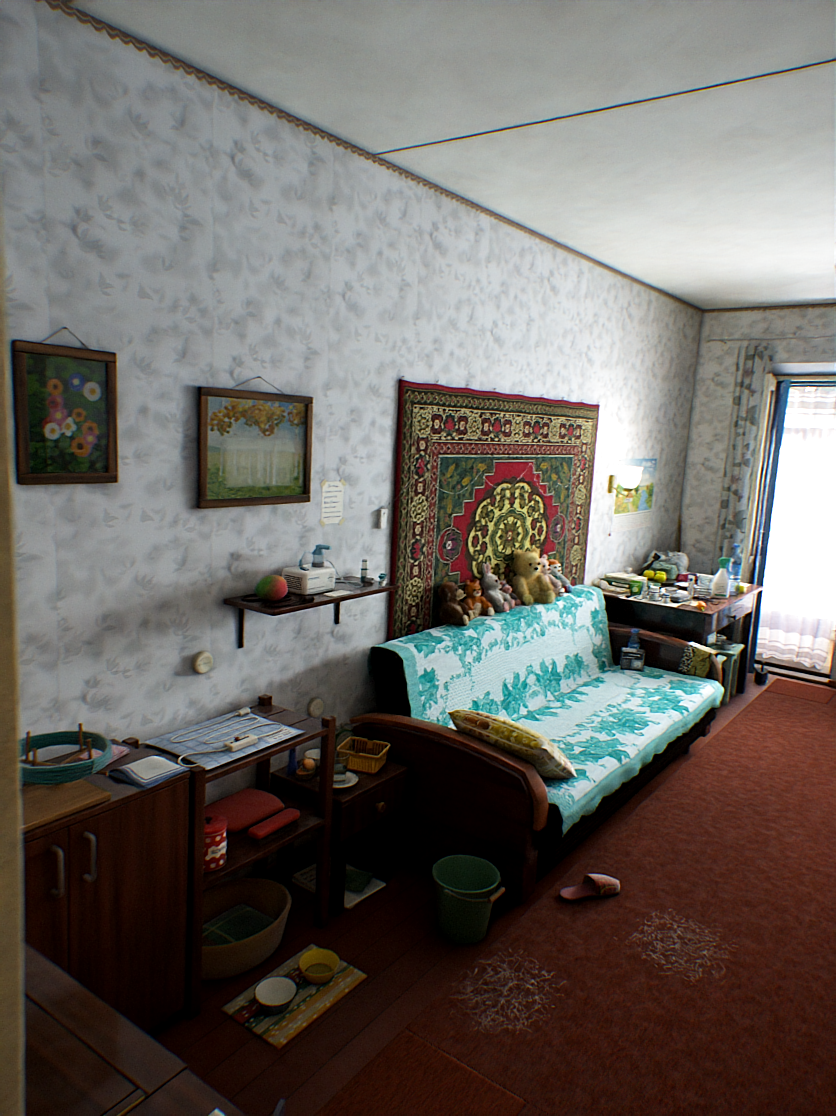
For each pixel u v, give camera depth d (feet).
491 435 12.947
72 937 6.567
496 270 12.477
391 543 11.268
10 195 6.576
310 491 9.718
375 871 10.423
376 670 10.774
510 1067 7.384
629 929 9.494
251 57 7.488
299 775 9.550
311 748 10.486
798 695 18.661
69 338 7.113
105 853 6.701
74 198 6.994
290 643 9.892
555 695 13.624
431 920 9.469
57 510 7.234
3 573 0.908
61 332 7.049
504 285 12.723
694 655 14.818
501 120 8.631
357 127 9.051
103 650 7.804
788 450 20.730
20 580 7.053
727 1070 7.520
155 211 7.625
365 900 9.790
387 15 6.593
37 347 6.834
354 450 10.361
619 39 6.799
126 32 7.178
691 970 8.850
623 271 16.105
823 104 7.931
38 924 6.306
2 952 0.974
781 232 12.673
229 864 8.008
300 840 10.566
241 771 9.522
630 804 12.702
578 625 14.715
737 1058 7.669
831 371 19.124
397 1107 6.902
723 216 11.899
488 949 8.983
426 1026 7.811
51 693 7.435
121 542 7.798
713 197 11.000
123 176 7.326
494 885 9.004
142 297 7.630
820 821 12.502
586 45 6.922
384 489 10.974
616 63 7.224
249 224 8.525
